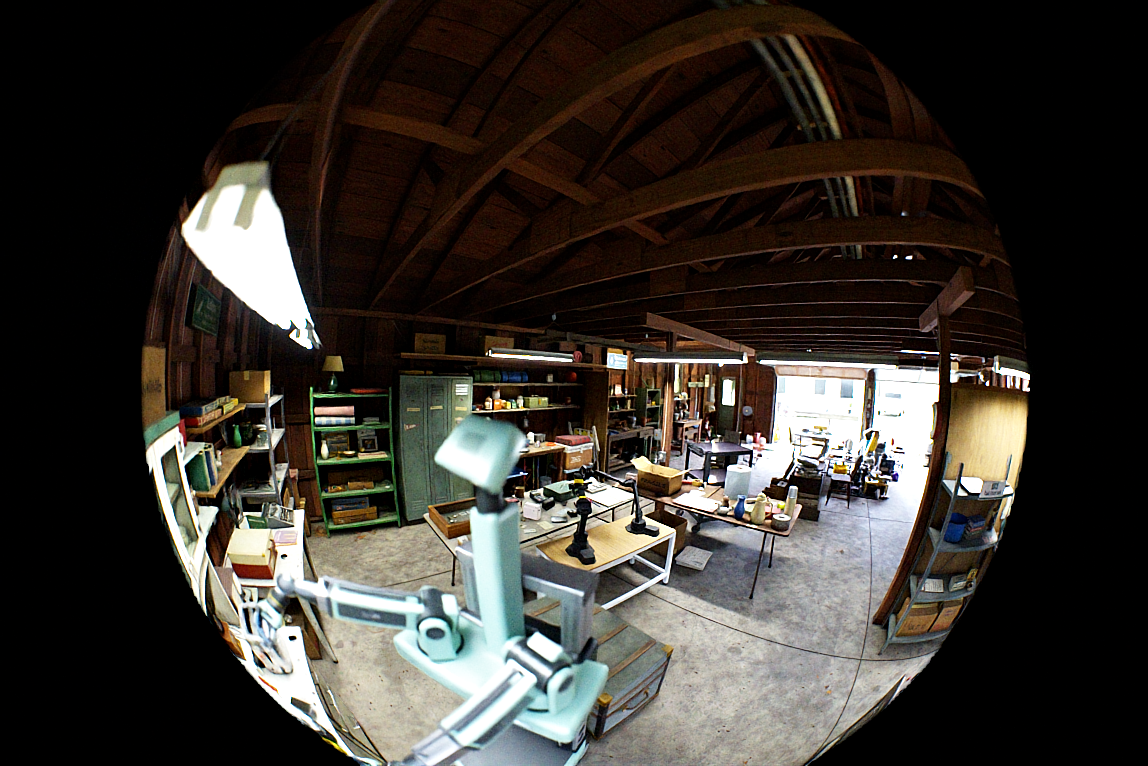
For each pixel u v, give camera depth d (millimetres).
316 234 1129
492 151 876
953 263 880
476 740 337
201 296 794
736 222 3123
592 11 867
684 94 1564
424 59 971
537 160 2079
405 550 2710
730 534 3413
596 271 2206
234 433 1326
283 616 953
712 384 9880
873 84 648
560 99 621
